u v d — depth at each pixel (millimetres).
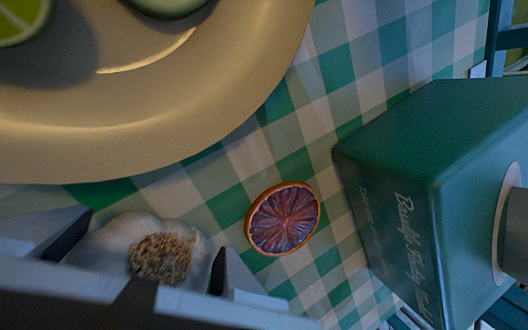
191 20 104
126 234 97
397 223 141
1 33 69
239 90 109
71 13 89
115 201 120
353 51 150
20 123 85
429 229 119
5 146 83
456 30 181
